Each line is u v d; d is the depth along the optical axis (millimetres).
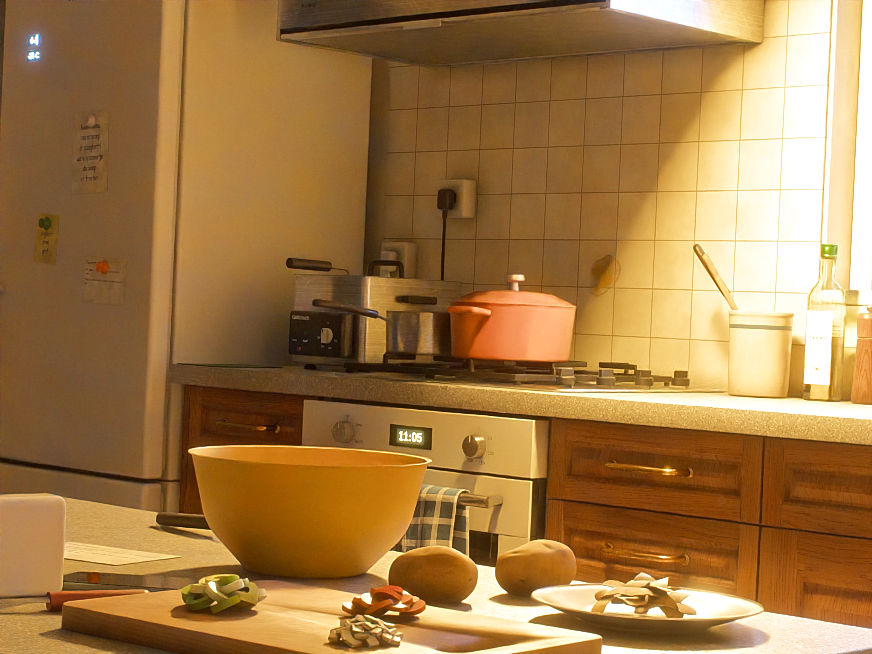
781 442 3092
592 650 1458
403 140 4503
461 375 3646
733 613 1667
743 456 3142
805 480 3063
